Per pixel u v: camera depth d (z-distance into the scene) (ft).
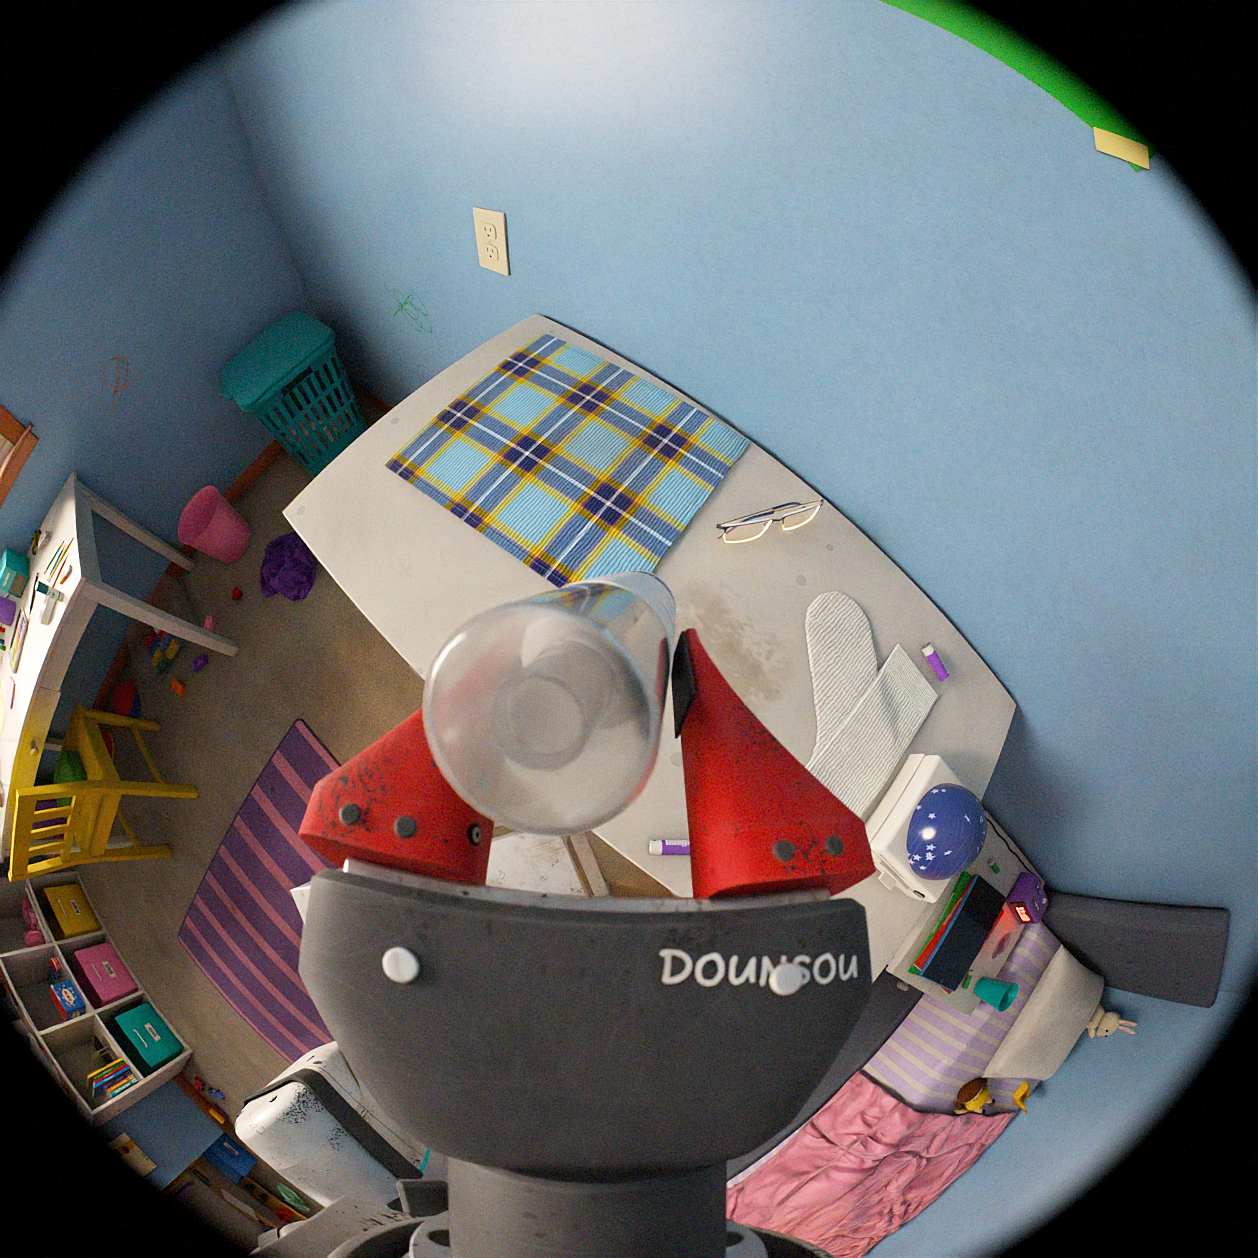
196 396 2.706
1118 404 0.474
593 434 1.534
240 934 2.908
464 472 1.446
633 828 1.227
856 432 1.270
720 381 1.504
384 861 0.229
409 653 1.285
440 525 1.399
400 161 1.092
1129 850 1.168
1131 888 1.227
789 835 0.259
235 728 3.552
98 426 1.691
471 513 1.408
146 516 2.913
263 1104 0.295
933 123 0.282
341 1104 0.402
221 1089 1.865
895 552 1.549
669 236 1.049
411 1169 0.342
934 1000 2.384
